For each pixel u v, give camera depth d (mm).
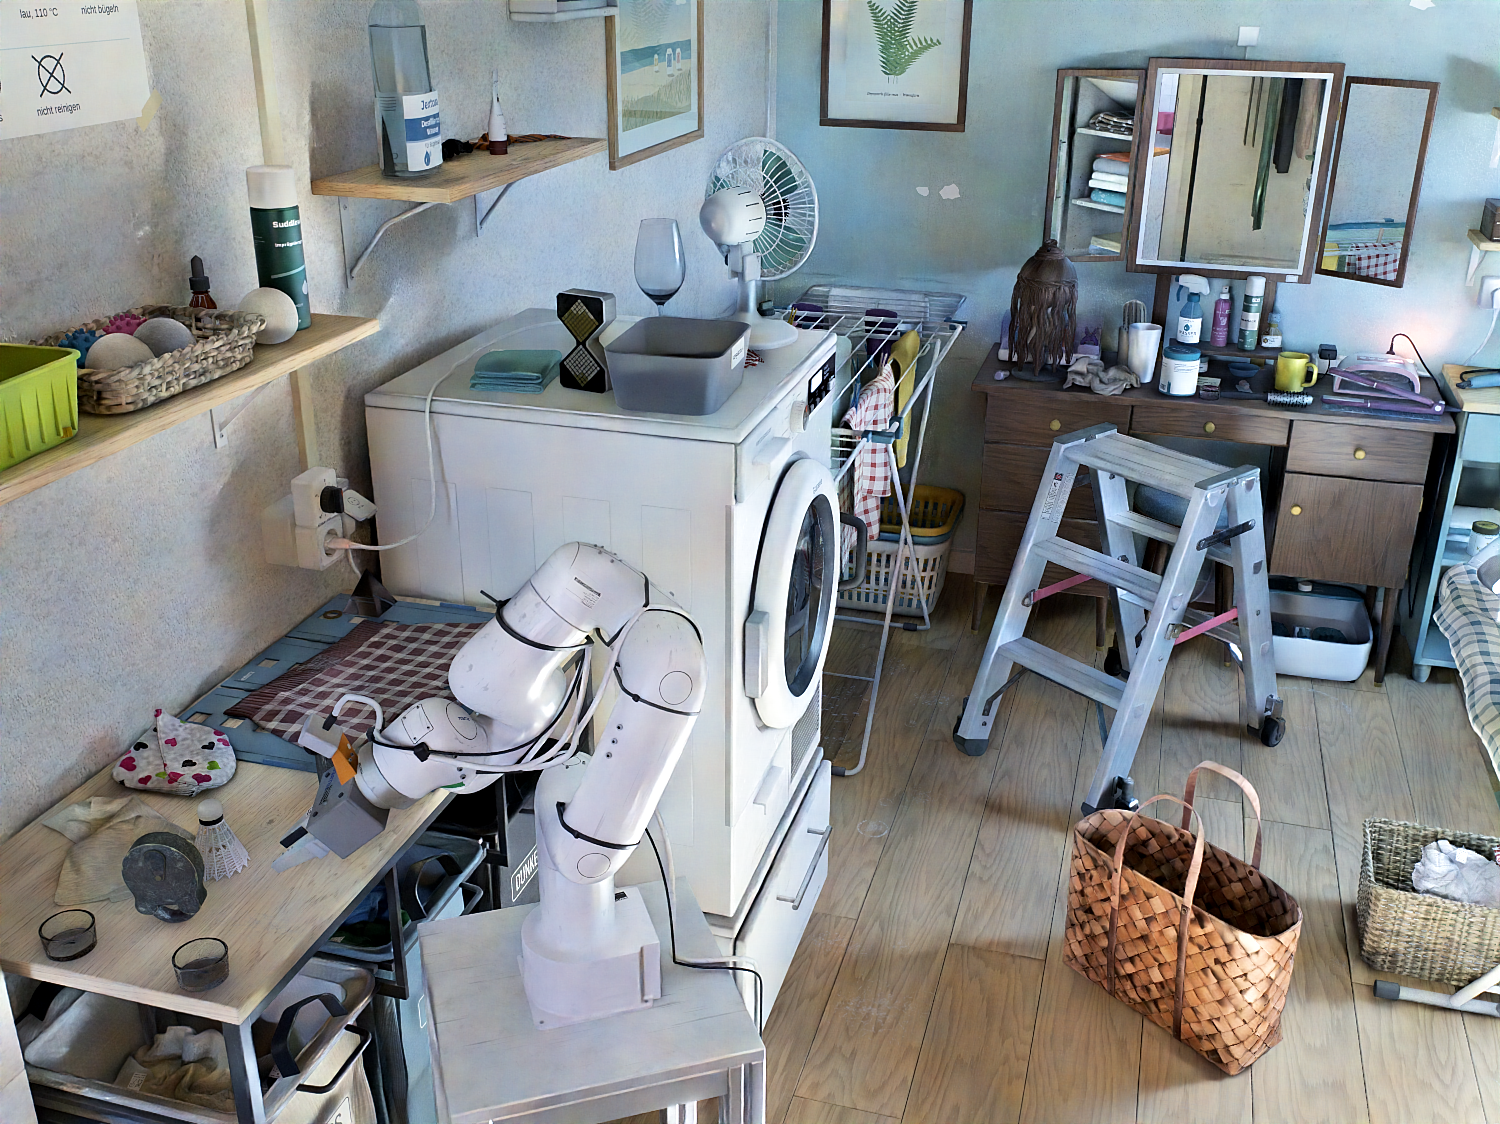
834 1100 2519
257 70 1930
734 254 2431
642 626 1392
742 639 2219
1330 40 3783
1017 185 4138
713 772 2281
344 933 1950
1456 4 3675
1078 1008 2743
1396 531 3748
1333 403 3730
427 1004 1709
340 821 1435
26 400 1368
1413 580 4083
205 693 1994
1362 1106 2520
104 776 1772
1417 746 3656
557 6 2645
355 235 2221
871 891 3074
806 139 4254
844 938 2928
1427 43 3725
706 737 2260
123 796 1731
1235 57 3860
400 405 2188
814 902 2920
